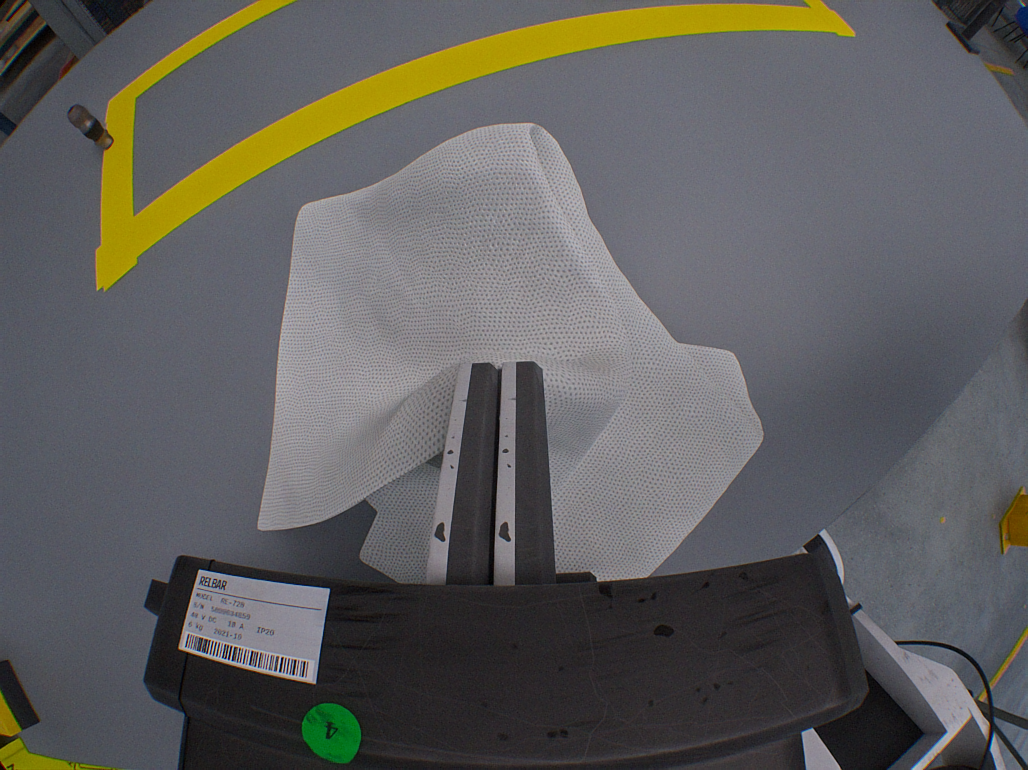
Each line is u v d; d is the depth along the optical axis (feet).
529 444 0.283
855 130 0.784
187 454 0.643
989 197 0.805
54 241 0.688
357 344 0.653
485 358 0.388
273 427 0.643
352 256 0.654
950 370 0.711
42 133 0.742
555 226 0.502
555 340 0.556
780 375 0.692
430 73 0.751
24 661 0.521
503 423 0.299
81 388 0.646
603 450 0.638
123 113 0.740
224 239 0.695
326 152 0.722
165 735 0.550
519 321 0.556
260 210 0.703
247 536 0.630
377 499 0.630
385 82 0.746
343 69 0.752
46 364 0.648
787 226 0.731
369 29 0.771
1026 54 6.040
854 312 0.714
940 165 0.798
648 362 0.640
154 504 0.627
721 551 0.651
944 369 0.710
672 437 0.629
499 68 0.756
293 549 0.631
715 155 0.745
